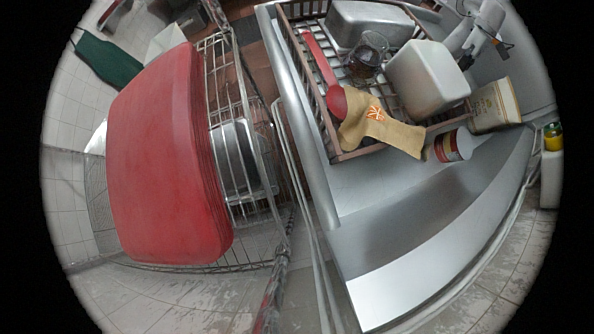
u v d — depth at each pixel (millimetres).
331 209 308
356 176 381
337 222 309
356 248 202
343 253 201
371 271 139
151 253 181
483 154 281
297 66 379
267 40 346
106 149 199
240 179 563
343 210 374
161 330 77
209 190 229
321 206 310
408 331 62
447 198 208
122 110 206
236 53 323
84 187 264
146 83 210
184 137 210
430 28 443
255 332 82
